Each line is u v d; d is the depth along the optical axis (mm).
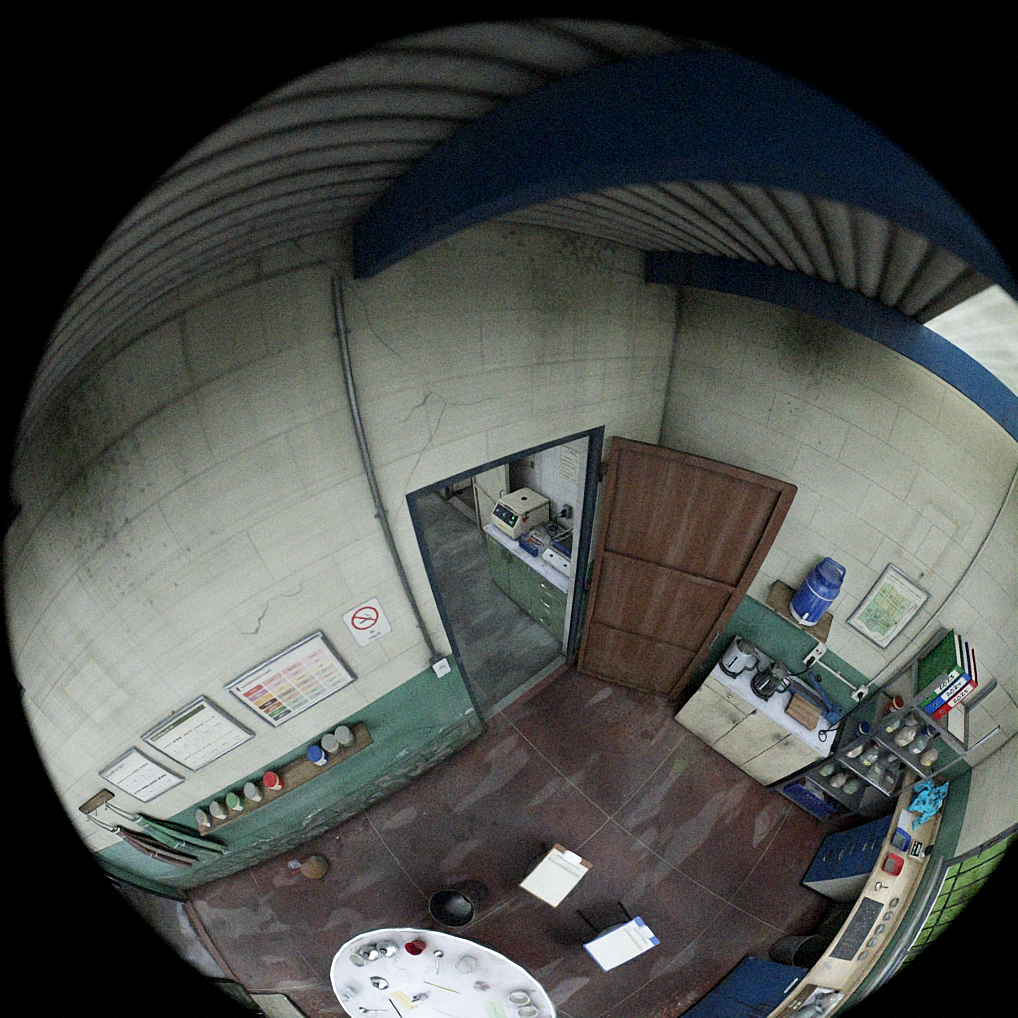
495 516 2904
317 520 805
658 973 841
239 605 708
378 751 1534
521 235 704
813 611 1341
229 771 813
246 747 866
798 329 993
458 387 908
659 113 66
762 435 1408
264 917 718
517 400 1083
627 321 1201
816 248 371
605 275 985
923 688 840
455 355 840
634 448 1440
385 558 1043
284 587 808
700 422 1641
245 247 264
